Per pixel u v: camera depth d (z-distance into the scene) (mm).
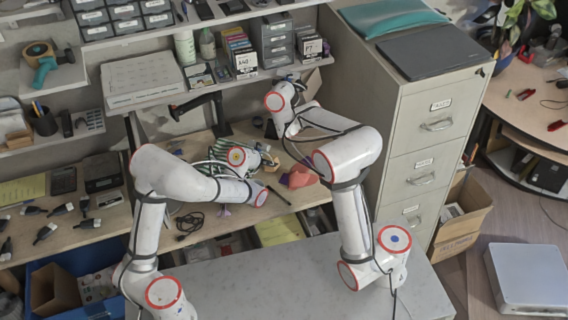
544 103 2326
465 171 2456
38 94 1594
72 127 1893
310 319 1633
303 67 1896
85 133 1878
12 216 1920
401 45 1655
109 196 1963
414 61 1586
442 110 1701
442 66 1563
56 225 1884
